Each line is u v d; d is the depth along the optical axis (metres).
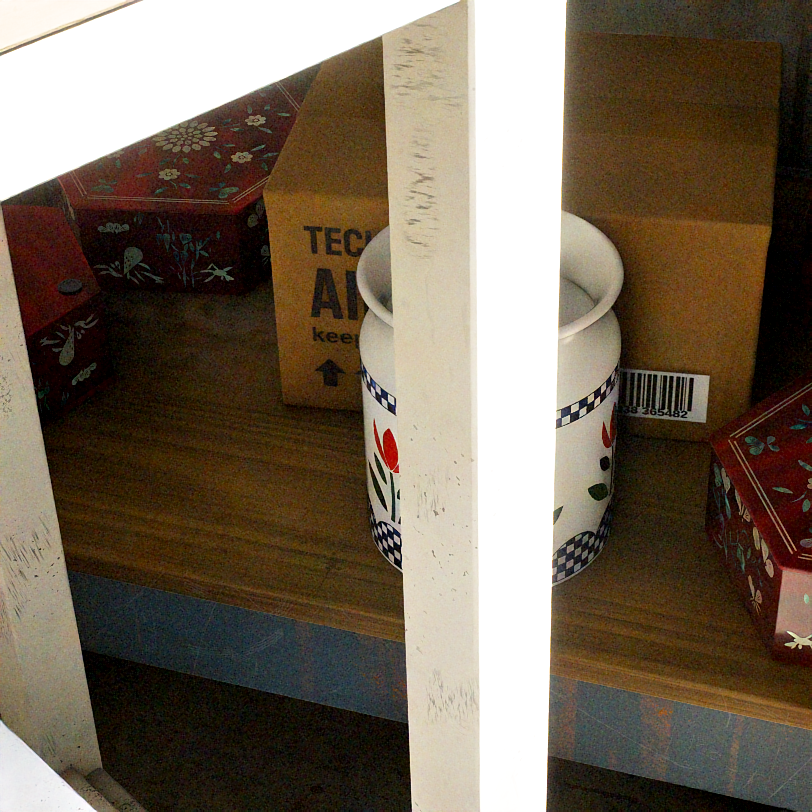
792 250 1.276
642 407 1.105
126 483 1.101
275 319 1.229
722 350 1.073
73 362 1.146
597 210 1.038
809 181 1.346
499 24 0.510
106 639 1.102
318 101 1.144
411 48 0.526
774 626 0.957
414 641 0.669
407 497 0.630
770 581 0.953
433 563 0.636
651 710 0.994
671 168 1.071
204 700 1.302
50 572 0.980
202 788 1.240
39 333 1.113
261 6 0.452
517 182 0.545
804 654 0.960
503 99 0.525
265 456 1.117
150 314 1.237
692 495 1.078
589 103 1.132
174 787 1.241
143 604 1.073
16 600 0.972
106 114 0.434
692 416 1.102
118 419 1.149
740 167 1.070
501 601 0.637
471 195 0.535
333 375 1.132
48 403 1.141
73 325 1.133
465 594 0.629
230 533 1.063
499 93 0.522
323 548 1.051
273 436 1.132
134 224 1.223
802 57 1.358
